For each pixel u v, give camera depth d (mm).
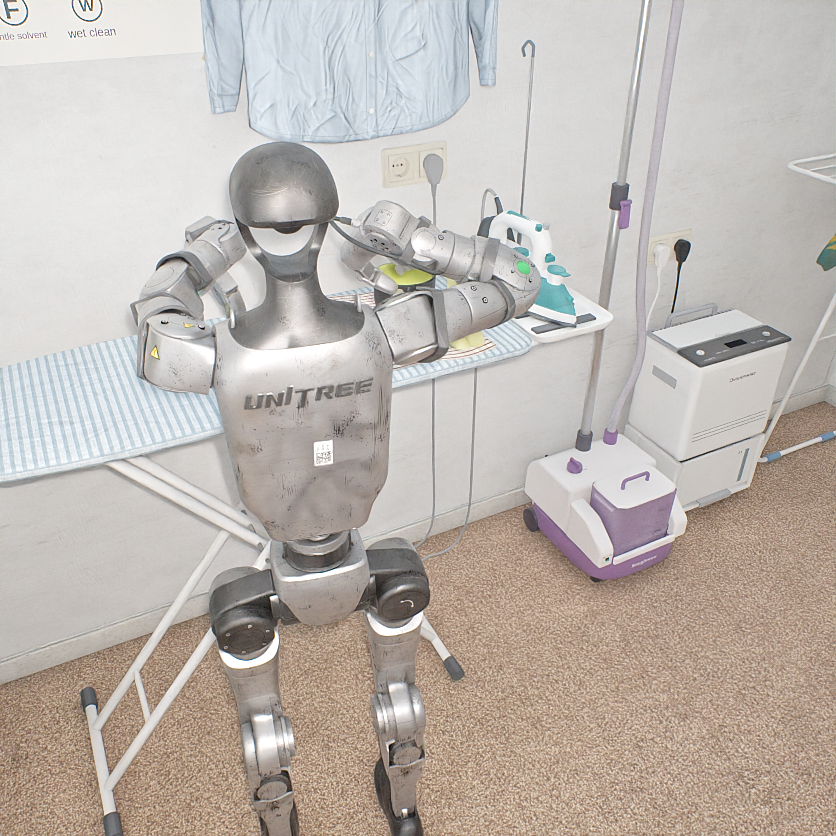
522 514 2347
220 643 1117
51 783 1645
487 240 1050
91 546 1785
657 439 2212
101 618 1898
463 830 1560
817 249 2426
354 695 1822
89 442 1145
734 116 2006
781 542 2243
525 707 1794
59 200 1397
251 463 935
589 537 2019
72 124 1347
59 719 1772
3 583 1730
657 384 2153
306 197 785
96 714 1758
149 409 1217
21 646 1835
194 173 1478
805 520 2321
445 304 968
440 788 1633
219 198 1522
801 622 1999
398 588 1151
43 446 1137
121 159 1409
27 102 1301
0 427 1178
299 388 890
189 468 1798
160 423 1185
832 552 2209
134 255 1504
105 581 1850
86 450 1129
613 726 1753
